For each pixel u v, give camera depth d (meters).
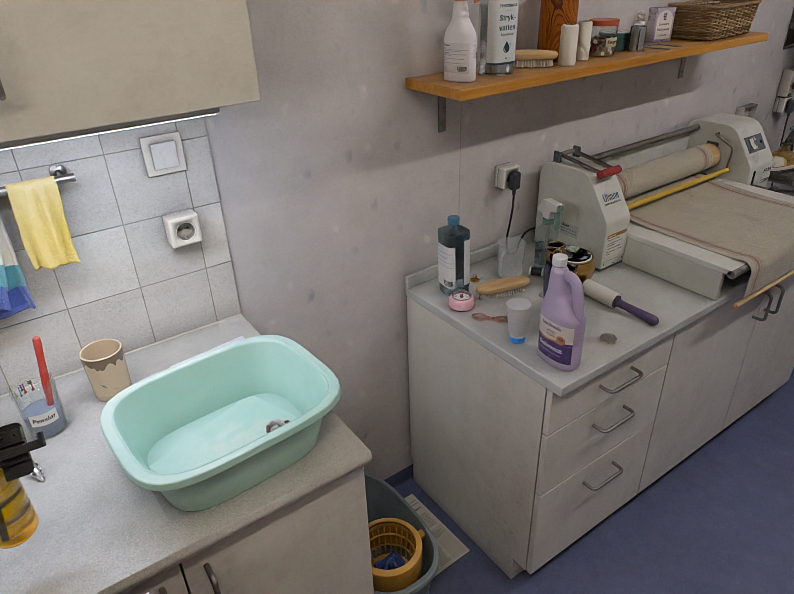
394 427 2.049
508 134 1.818
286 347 1.180
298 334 1.654
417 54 1.524
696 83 2.285
